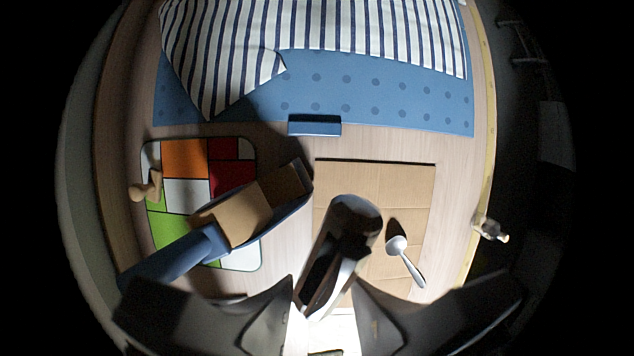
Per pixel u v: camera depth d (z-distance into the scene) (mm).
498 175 1276
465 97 306
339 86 303
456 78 300
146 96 298
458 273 382
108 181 268
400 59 293
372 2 269
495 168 1264
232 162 323
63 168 134
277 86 301
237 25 274
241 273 365
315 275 146
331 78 300
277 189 299
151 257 162
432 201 346
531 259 1130
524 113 1177
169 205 334
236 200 221
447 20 271
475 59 295
